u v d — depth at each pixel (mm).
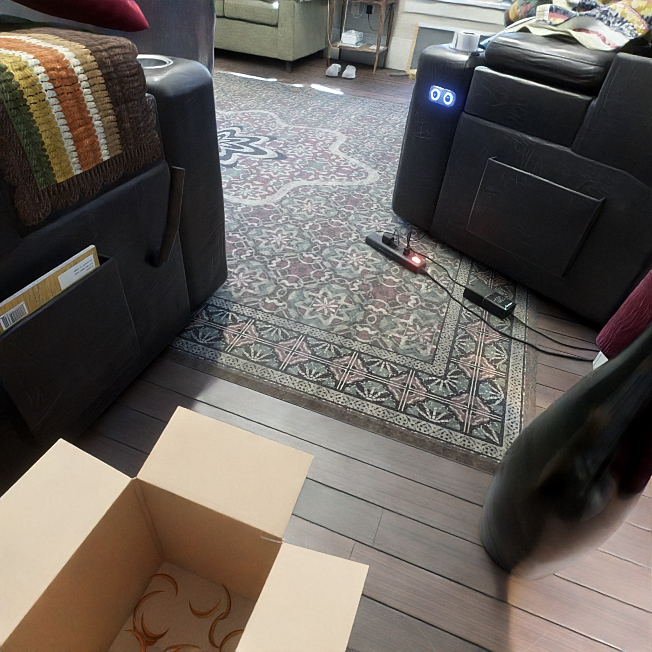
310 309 1350
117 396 1056
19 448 771
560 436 630
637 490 612
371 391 1122
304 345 1229
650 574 841
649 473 602
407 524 877
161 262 964
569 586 814
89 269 760
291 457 624
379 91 3435
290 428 1026
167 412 1033
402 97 3353
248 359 1172
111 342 848
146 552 716
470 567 825
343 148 2416
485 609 774
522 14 1674
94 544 571
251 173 2072
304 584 517
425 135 1527
